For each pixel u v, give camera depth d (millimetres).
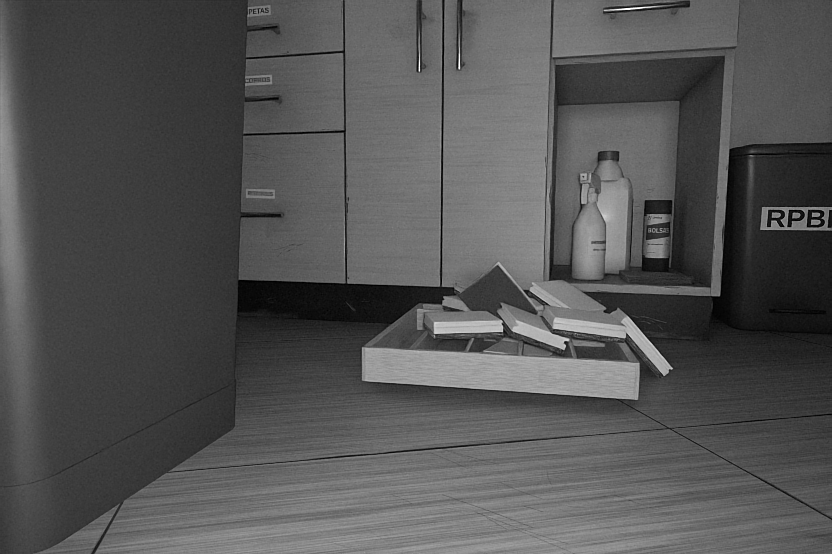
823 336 1255
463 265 1245
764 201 1266
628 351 824
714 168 1150
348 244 1305
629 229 1364
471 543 458
